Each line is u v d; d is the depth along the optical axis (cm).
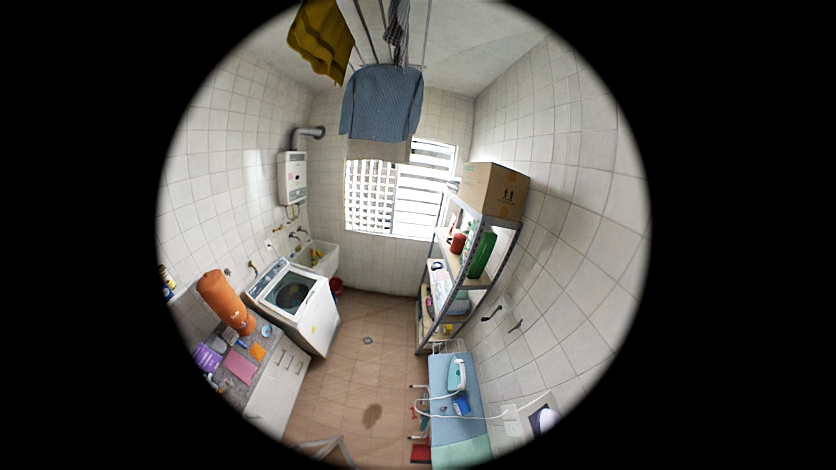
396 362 118.7
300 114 100.9
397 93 58.0
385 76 52.5
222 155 35.5
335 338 133.3
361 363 110.6
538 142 42.2
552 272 35.4
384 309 194.2
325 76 75.9
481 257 72.6
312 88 92.1
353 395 71.3
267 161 83.3
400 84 54.9
